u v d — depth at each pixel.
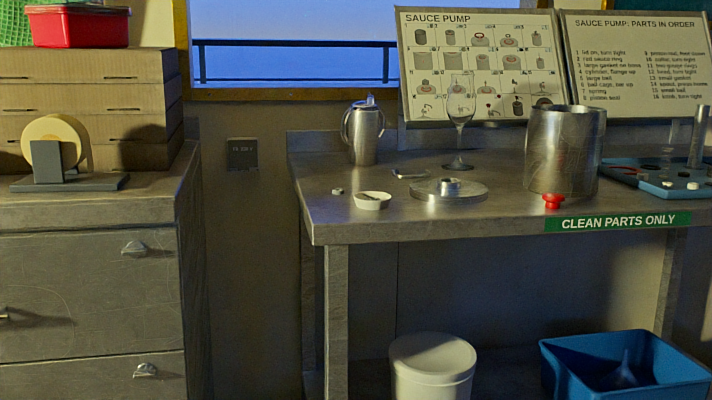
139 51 1.146
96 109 1.161
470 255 1.818
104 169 1.190
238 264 1.694
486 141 1.716
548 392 1.633
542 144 1.202
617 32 1.660
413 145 1.680
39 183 1.042
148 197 0.998
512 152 1.669
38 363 1.052
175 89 1.369
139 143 1.191
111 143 1.182
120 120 1.173
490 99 1.548
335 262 1.072
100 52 1.134
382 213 1.082
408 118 1.498
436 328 1.861
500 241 1.825
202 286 1.497
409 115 1.501
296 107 1.613
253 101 1.588
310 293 1.675
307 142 1.625
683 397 1.486
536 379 1.707
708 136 1.861
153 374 1.073
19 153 1.154
